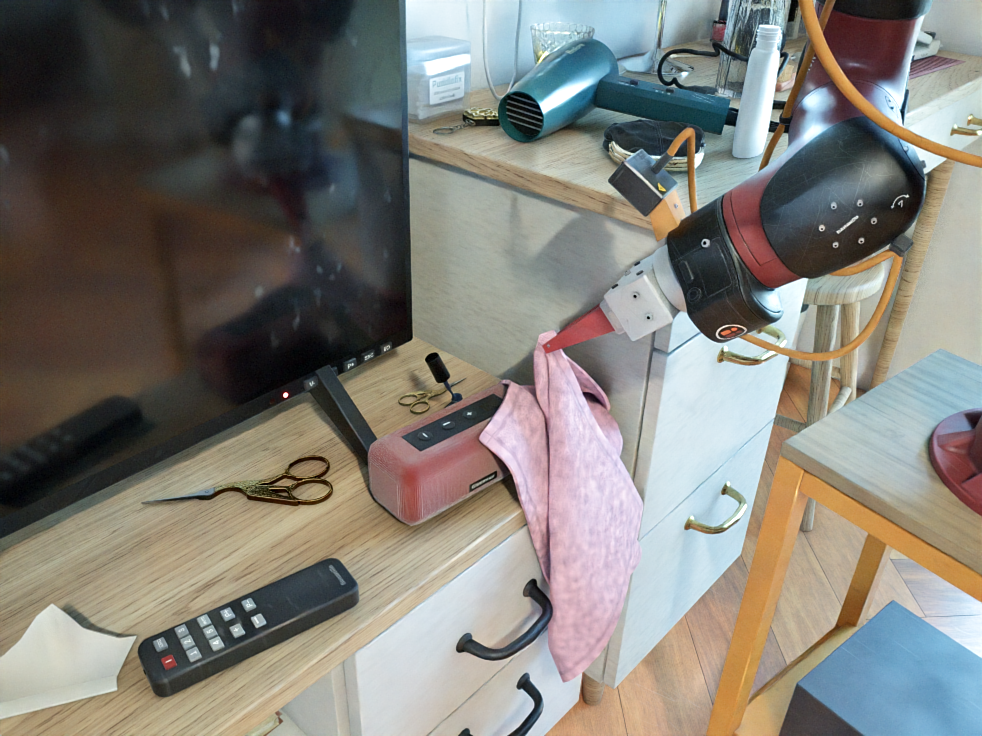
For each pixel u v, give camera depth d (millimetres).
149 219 628
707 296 623
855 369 1626
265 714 601
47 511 652
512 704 930
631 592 1022
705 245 622
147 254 637
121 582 682
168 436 713
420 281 1063
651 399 881
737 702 960
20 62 521
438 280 1039
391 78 753
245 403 765
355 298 821
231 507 766
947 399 864
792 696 952
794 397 1912
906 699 924
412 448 735
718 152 934
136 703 586
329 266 780
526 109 937
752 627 900
